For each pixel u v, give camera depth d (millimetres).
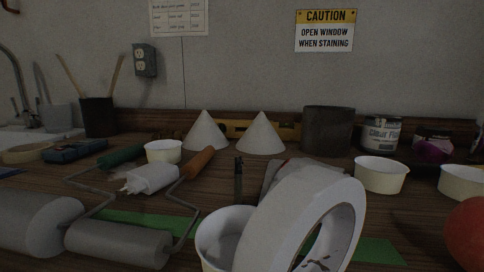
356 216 141
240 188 266
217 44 629
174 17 626
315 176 114
